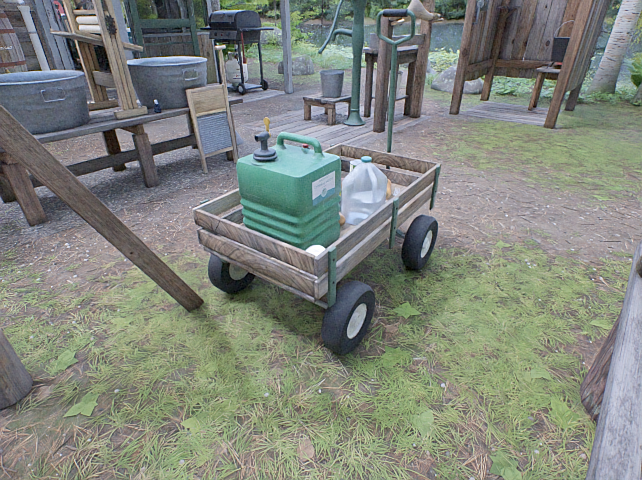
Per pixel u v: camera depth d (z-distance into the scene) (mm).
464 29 3902
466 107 4641
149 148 2465
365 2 3393
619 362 693
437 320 1425
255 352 1298
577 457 983
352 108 3882
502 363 1249
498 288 1591
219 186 2566
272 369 1237
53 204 2339
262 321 1430
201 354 1295
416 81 4000
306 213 1132
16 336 1373
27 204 2046
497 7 4368
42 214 2116
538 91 4487
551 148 3210
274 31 12404
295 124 3979
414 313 1459
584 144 3306
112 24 2094
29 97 1937
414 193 1462
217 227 1224
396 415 1091
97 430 1058
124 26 3630
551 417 1081
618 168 2791
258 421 1078
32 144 951
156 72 2417
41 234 2017
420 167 1685
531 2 4296
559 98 3616
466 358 1268
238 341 1343
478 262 1753
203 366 1249
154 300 1539
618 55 4795
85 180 2678
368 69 3964
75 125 2153
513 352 1289
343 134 3639
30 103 1954
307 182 1079
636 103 4507
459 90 4176
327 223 1251
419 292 1570
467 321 1420
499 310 1470
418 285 1609
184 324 1418
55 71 2306
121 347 1322
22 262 1790
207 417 1090
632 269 985
